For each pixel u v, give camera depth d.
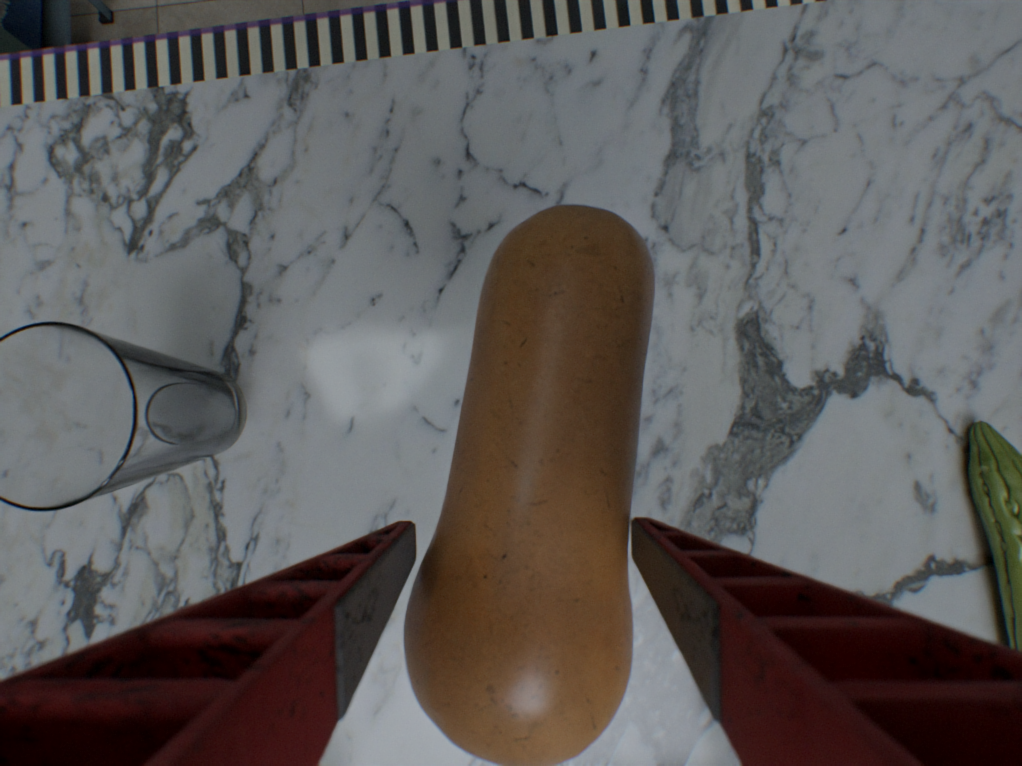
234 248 0.354
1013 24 0.342
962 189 0.337
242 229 0.355
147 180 0.359
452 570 0.106
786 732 0.053
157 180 0.359
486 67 0.355
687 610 0.082
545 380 0.105
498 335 0.114
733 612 0.067
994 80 0.340
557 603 0.098
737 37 0.349
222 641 0.066
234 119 0.360
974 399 0.329
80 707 0.051
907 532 0.325
